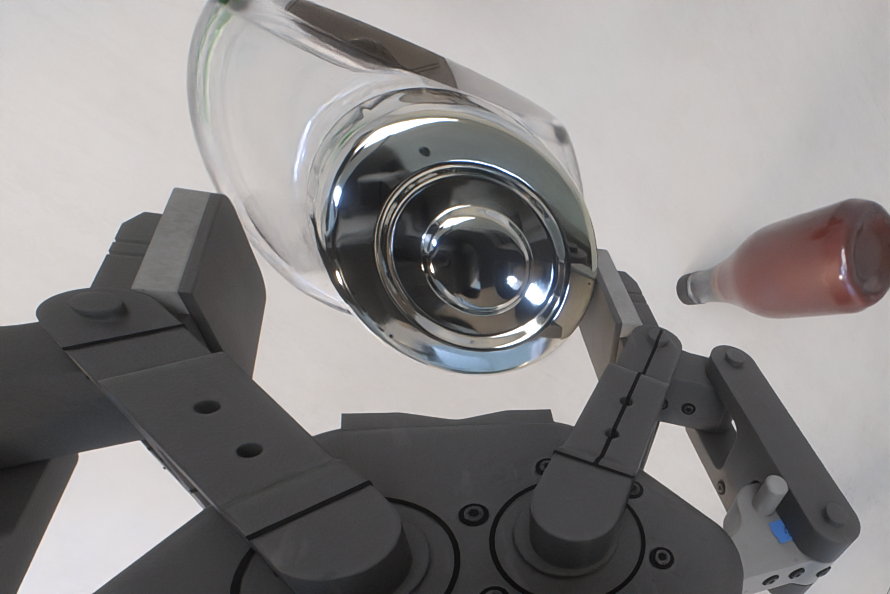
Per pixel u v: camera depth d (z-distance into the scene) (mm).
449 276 97
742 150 437
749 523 94
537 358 121
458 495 69
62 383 66
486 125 84
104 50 223
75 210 230
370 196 82
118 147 232
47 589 255
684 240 426
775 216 479
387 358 318
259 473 56
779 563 90
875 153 540
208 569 53
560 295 114
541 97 332
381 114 78
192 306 77
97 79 224
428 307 101
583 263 111
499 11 307
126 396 56
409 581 59
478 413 360
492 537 67
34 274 227
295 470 57
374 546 53
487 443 77
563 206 100
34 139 218
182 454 54
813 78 464
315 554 50
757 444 100
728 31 401
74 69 220
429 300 100
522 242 102
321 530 52
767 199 468
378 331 96
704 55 394
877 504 733
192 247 81
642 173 388
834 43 468
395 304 95
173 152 243
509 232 99
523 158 91
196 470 54
